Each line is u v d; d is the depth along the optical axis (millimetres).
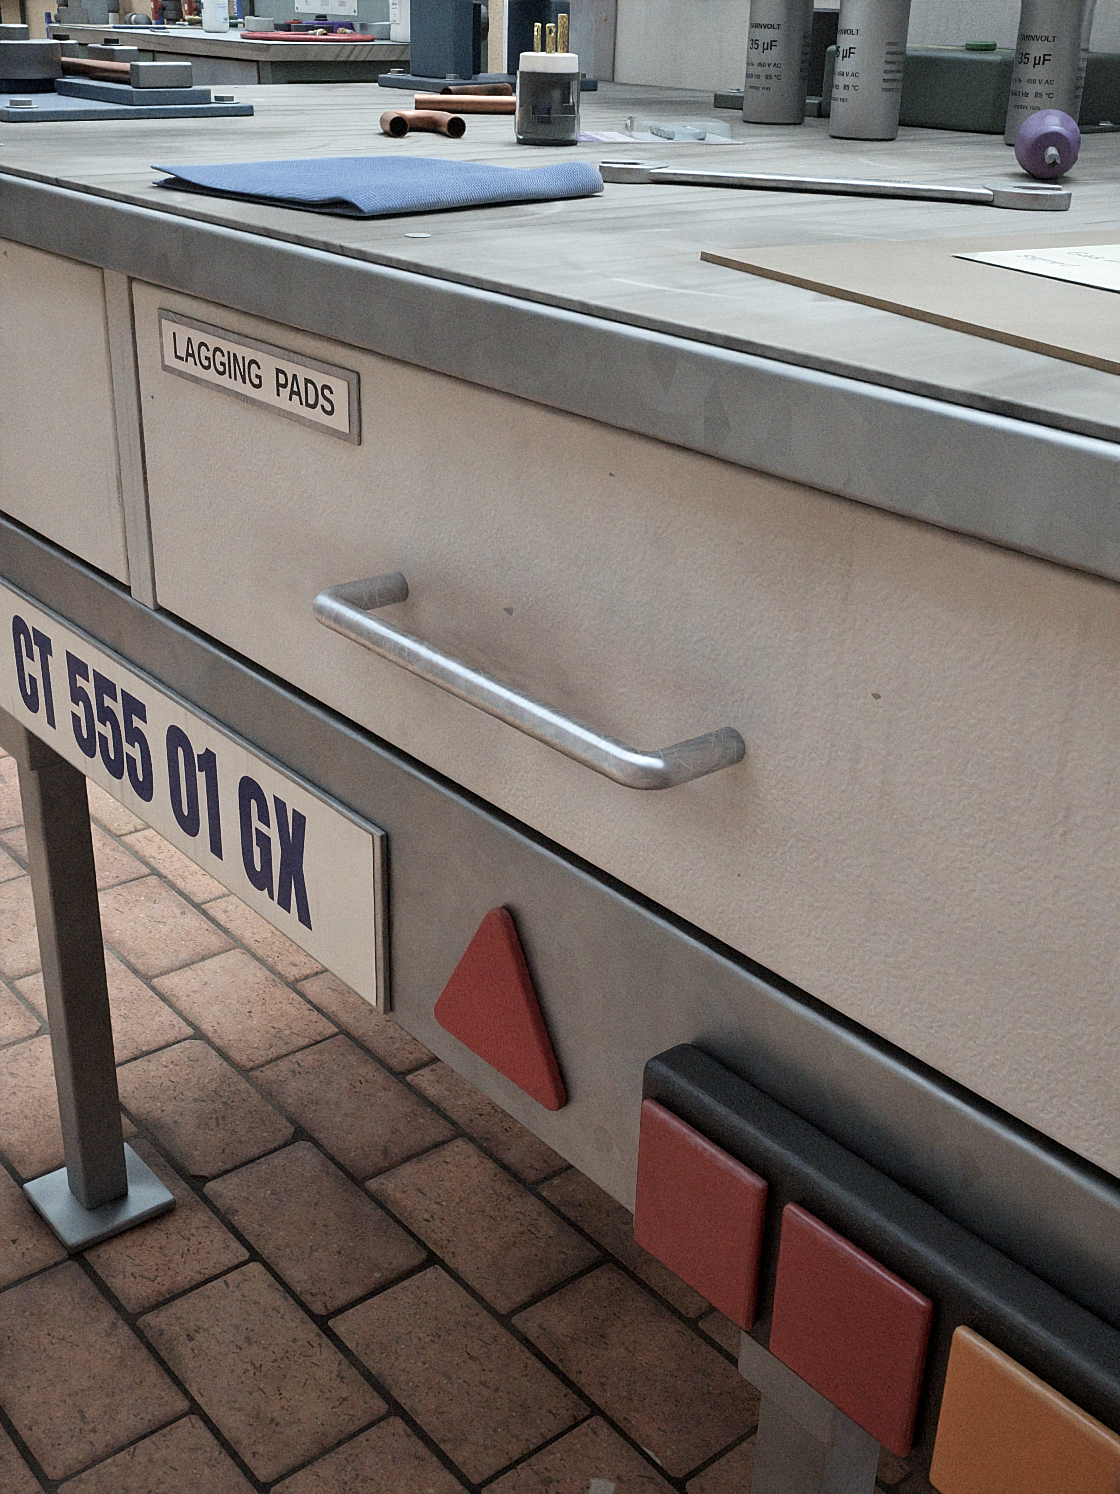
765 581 479
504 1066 646
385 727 668
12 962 1799
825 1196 489
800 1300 500
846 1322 485
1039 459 382
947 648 433
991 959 447
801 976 509
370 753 678
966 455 398
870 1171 495
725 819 519
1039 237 638
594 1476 1198
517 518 564
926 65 1176
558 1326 1332
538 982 623
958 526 405
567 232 638
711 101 1415
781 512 467
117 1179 1430
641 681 534
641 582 522
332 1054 1661
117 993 1751
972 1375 449
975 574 420
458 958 664
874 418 417
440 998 672
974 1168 469
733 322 474
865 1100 498
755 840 510
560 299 509
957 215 721
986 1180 467
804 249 592
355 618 587
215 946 1840
